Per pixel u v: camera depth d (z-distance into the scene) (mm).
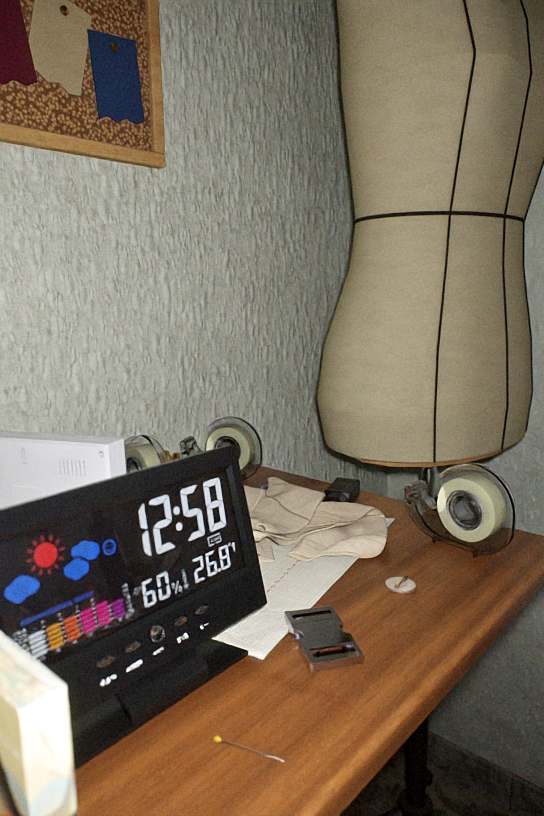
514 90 693
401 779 1228
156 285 737
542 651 1068
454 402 739
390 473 1221
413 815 985
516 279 798
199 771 288
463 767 1199
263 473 749
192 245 772
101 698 304
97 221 667
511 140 723
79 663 298
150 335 740
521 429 846
